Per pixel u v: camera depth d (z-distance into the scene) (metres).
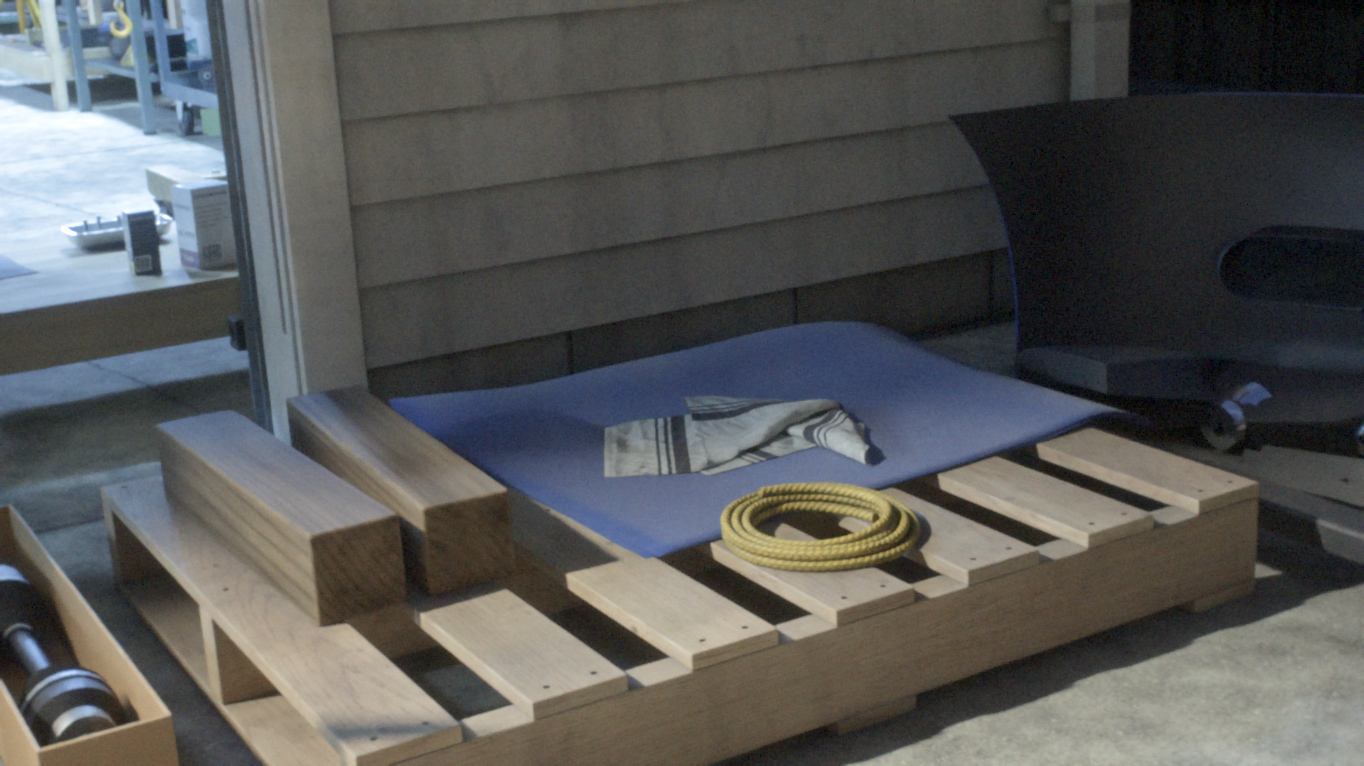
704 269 2.704
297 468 1.763
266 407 2.558
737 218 2.710
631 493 1.896
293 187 2.328
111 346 2.711
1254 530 1.858
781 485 1.813
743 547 1.699
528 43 2.474
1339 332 2.569
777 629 1.550
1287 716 1.610
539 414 2.163
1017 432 2.030
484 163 2.473
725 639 1.532
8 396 2.892
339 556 1.596
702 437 2.067
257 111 2.334
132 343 2.727
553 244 2.555
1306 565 1.945
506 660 1.513
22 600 1.844
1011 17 2.911
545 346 2.603
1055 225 2.608
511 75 2.467
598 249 2.607
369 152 2.386
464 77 2.431
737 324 2.773
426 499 1.654
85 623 1.760
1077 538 1.742
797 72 2.723
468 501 1.653
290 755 1.599
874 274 2.894
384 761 1.373
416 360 2.499
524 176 2.507
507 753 1.430
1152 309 2.661
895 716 1.646
